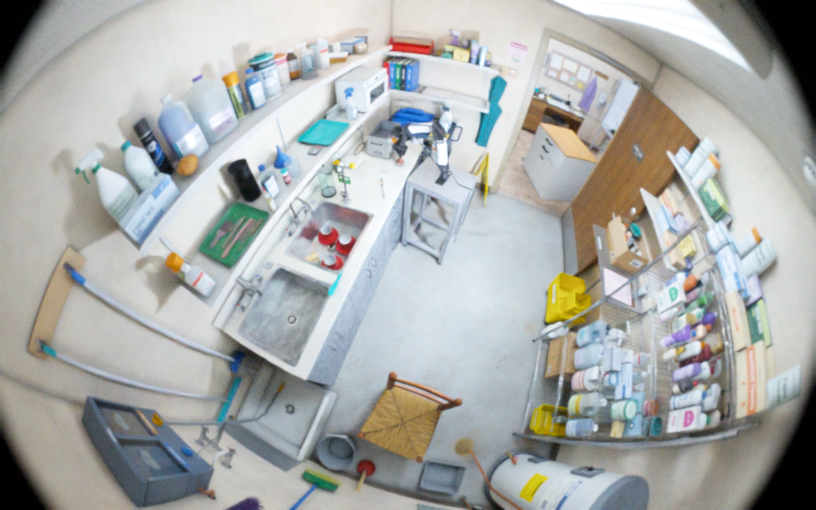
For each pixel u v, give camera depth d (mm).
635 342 1074
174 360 844
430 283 2379
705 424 293
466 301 2286
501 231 2752
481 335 2108
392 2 1563
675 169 924
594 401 941
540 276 2444
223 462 749
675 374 564
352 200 1707
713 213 535
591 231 2064
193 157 577
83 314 364
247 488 664
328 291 1338
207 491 444
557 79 3425
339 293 1336
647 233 1315
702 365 427
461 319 2190
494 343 2066
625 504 383
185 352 920
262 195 1098
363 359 1977
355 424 1677
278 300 1480
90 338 386
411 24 1723
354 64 1121
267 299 1377
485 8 1382
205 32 502
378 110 2349
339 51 1199
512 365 1951
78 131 235
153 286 703
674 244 697
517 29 1438
